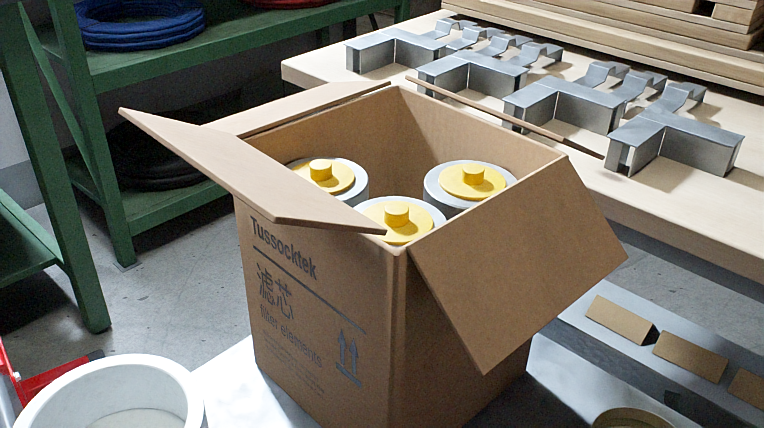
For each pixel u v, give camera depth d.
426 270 0.351
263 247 0.466
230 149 0.385
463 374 0.474
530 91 0.669
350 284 0.396
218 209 2.073
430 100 0.521
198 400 0.422
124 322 1.638
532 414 0.528
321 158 0.487
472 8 0.938
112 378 0.451
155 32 1.651
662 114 0.627
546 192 0.417
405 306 0.377
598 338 1.263
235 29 1.819
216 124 0.510
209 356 1.547
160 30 1.666
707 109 0.716
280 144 0.478
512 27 0.905
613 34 0.808
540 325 0.376
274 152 0.478
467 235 0.373
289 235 0.430
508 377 0.540
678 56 0.764
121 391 0.460
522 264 0.386
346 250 0.384
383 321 0.384
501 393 0.545
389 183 0.589
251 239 0.476
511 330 0.365
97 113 1.571
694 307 1.717
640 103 0.727
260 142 0.465
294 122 0.481
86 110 1.548
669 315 1.321
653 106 0.675
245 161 0.369
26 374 1.492
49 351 1.553
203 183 1.935
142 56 1.634
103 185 1.660
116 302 1.700
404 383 0.416
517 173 0.482
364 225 0.334
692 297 1.750
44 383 1.419
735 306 1.723
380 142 0.556
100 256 1.862
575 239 0.415
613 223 0.615
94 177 1.714
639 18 0.800
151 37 1.657
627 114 0.702
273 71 2.566
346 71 0.793
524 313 0.374
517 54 0.852
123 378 0.453
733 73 0.730
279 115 0.491
